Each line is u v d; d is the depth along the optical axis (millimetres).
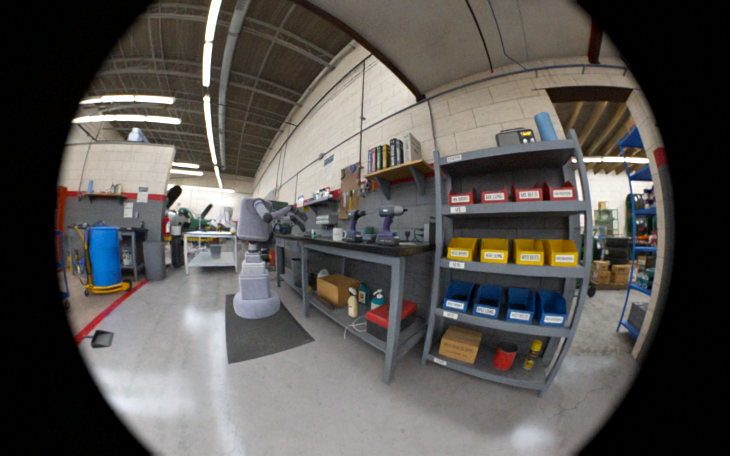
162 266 1499
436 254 935
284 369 794
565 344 313
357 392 683
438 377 754
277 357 897
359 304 1568
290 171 4008
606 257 1000
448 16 439
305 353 1007
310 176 3008
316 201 2319
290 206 1495
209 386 427
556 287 574
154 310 756
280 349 989
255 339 1026
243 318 1291
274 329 1238
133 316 473
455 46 676
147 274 1217
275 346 1006
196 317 1025
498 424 281
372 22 589
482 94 895
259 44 1923
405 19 540
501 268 657
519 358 596
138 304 655
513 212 648
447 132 1169
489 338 855
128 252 970
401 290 790
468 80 953
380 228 1696
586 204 328
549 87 466
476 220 1030
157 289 1136
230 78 2631
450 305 858
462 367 708
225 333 980
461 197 850
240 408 391
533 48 363
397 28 625
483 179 985
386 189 1568
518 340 693
